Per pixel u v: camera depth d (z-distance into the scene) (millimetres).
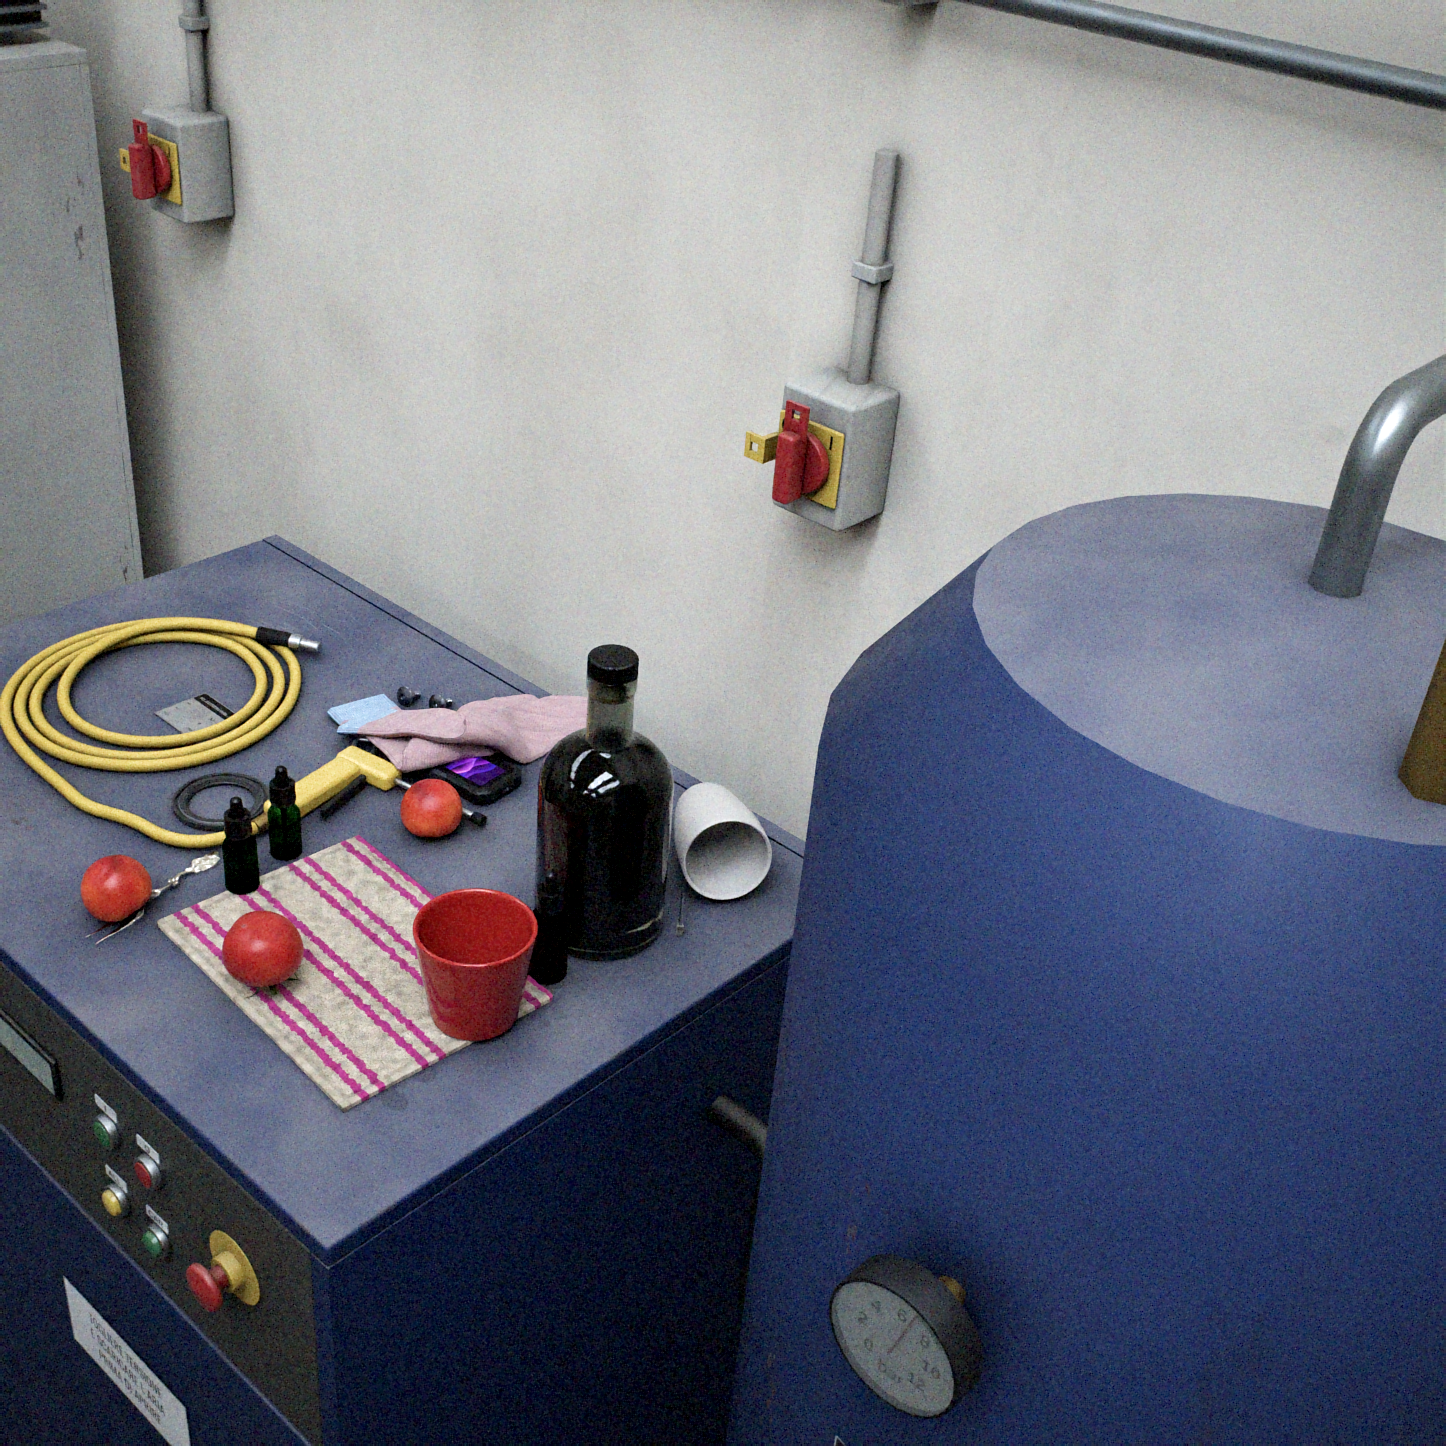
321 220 2018
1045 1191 829
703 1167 1581
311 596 1976
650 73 1601
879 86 1438
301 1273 1243
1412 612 879
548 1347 1502
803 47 1476
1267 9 1203
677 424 1739
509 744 1693
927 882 836
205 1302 1302
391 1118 1306
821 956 942
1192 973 762
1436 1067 745
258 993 1405
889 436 1548
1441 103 1106
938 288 1469
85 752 1665
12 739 1670
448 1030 1372
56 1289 1663
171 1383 1527
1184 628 865
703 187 1606
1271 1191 775
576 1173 1413
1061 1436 898
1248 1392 844
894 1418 974
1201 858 767
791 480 1518
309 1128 1292
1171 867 772
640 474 1802
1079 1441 894
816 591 1690
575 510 1892
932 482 1546
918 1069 862
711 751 1880
